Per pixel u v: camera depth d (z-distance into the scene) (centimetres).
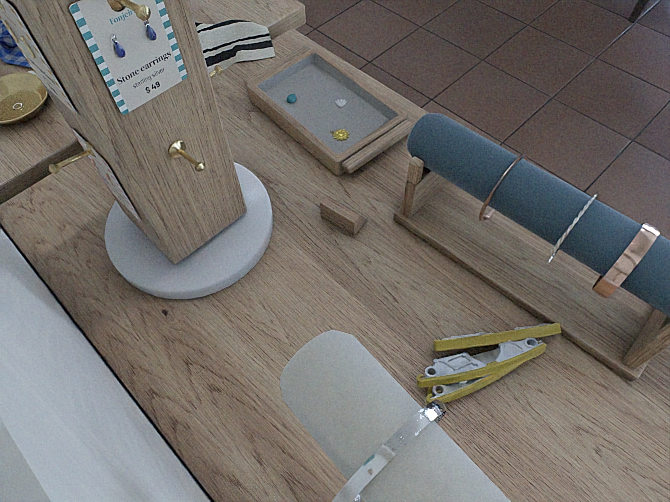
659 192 167.5
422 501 18.4
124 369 44.4
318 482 39.0
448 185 52.9
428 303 46.9
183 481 34.7
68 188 55.7
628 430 40.4
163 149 36.9
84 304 47.9
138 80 31.6
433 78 201.1
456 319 46.0
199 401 42.7
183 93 35.1
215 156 41.4
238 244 48.5
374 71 204.4
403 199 49.0
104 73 29.7
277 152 57.7
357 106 60.3
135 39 29.8
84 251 51.2
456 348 42.8
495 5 226.2
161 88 33.2
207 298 47.9
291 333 45.7
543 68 202.4
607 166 174.4
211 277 46.8
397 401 20.6
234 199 46.9
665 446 39.7
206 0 74.4
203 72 35.2
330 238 51.2
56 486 14.5
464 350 44.4
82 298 48.3
